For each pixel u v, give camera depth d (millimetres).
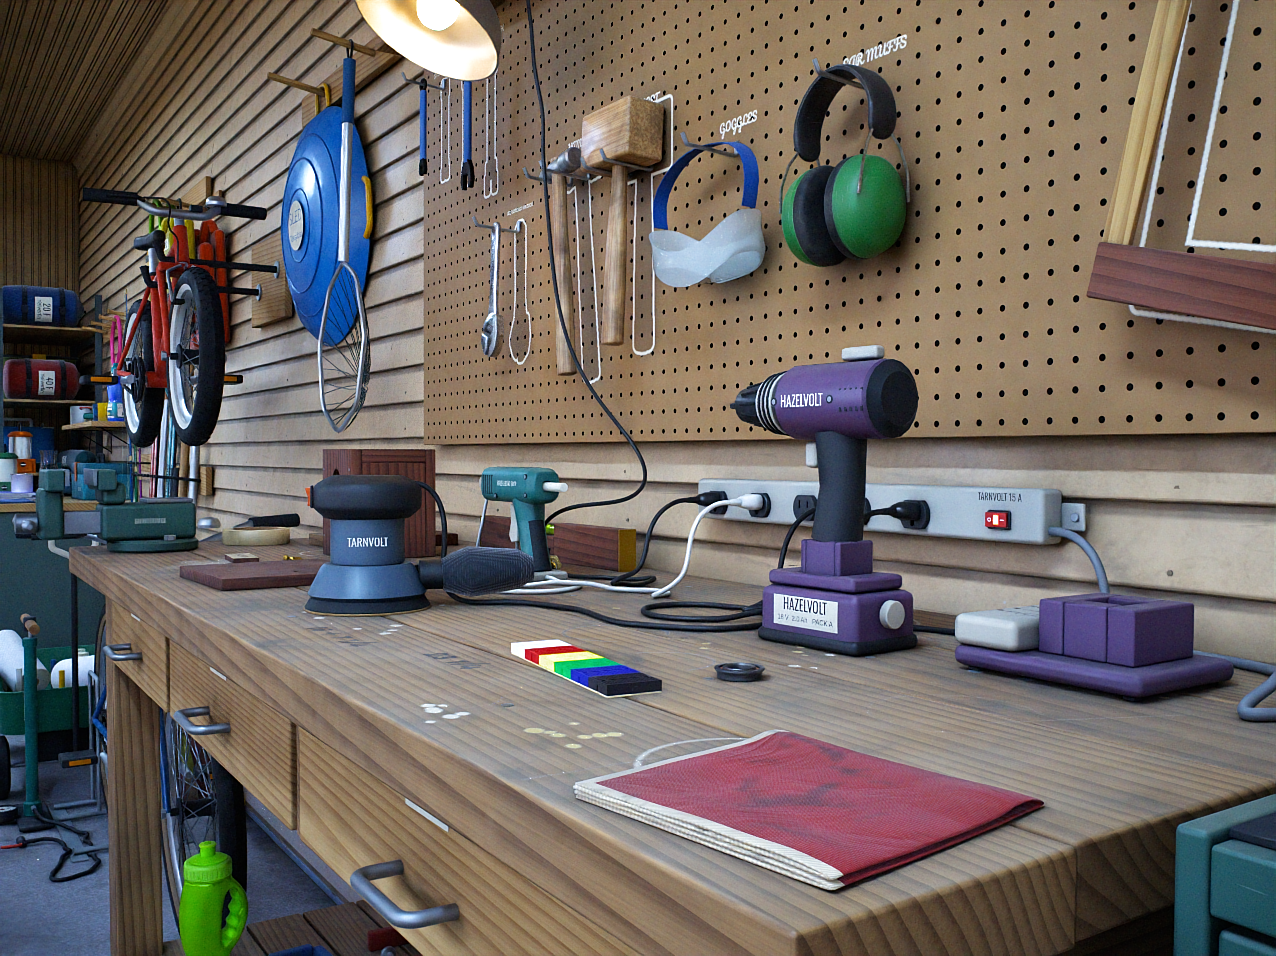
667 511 1515
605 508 1646
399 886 777
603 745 604
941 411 1079
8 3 3967
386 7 1594
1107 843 462
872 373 865
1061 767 560
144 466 4505
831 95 1153
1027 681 775
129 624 1657
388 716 670
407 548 1682
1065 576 998
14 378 5291
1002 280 1018
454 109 1996
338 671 806
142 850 1820
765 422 965
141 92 4650
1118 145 920
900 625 882
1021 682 772
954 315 1065
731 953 393
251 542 1895
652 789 500
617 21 1549
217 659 1012
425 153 2001
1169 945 623
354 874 747
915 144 1102
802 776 525
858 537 912
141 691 1815
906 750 592
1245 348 835
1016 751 590
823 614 890
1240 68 835
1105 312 932
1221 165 848
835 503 906
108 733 1836
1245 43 831
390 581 1097
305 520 2823
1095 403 940
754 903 391
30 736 3242
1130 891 472
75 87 4886
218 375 2472
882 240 1080
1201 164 861
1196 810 498
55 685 3748
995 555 1063
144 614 1306
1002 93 1015
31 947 2411
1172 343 883
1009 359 1013
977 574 1088
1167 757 577
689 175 1414
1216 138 851
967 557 1091
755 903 391
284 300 2883
